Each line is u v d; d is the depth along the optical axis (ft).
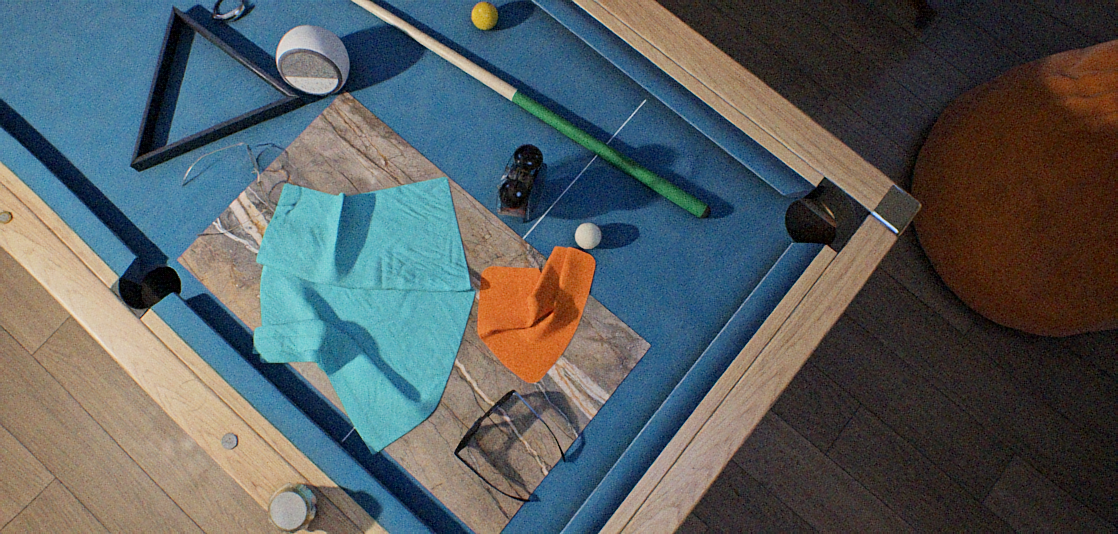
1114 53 5.431
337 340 3.635
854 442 6.167
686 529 5.989
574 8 4.032
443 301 3.776
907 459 6.141
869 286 6.473
